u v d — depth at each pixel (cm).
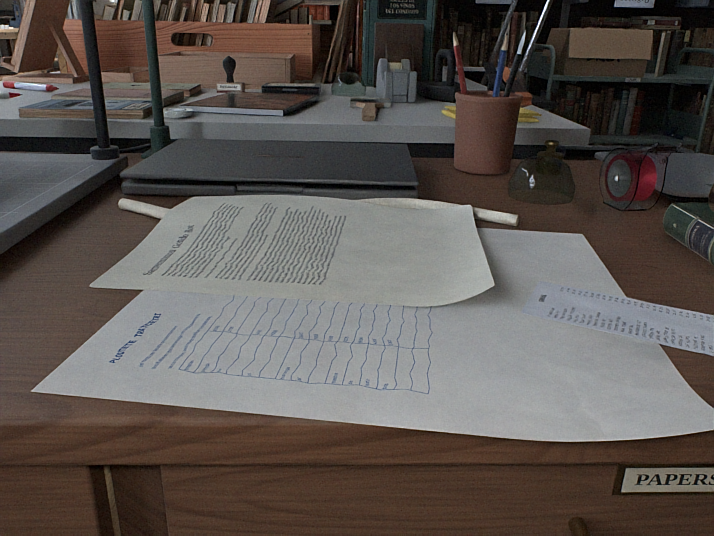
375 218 57.0
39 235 51.7
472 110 73.8
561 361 33.7
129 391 30.1
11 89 120.7
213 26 149.4
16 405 28.9
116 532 35.3
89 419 28.2
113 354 33.4
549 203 64.7
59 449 28.5
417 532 33.4
